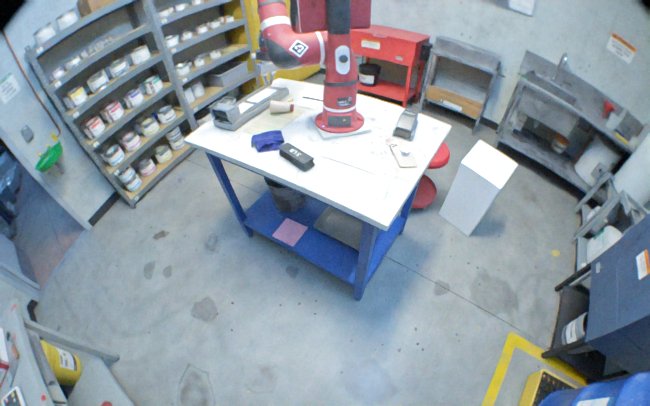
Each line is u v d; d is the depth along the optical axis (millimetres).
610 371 1066
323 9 597
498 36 1635
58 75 819
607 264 1011
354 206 808
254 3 1670
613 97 1259
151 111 1952
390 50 1996
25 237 2005
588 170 1743
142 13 1192
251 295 1613
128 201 1940
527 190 2047
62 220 2065
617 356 844
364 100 1147
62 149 1201
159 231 1886
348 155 924
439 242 1774
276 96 1125
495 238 1786
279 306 1577
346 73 787
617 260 924
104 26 1002
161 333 1485
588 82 1363
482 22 1606
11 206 2262
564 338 1243
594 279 1101
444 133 1012
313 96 1169
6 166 2706
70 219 2057
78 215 1755
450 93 2342
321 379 1367
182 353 1427
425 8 1787
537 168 2221
